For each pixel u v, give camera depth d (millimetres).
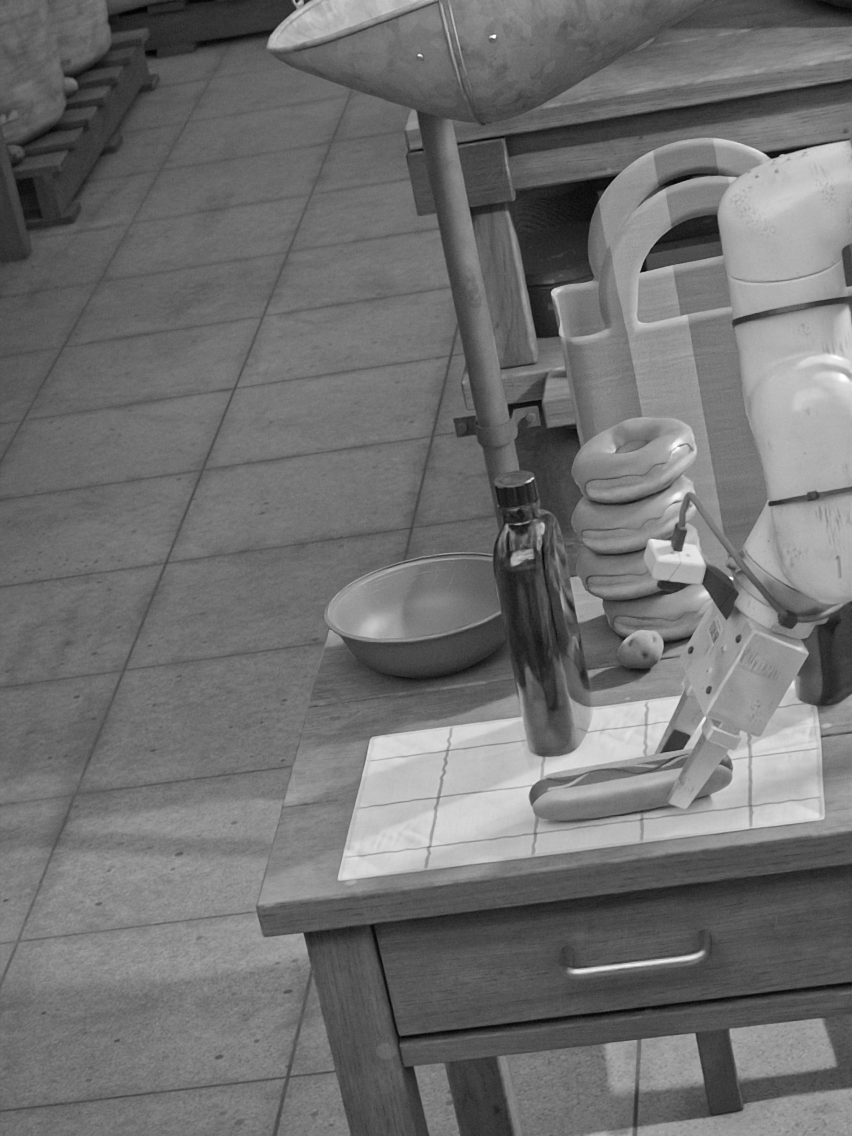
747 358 2224
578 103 3727
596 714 2528
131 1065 3772
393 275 6380
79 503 5532
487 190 3777
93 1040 3842
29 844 4358
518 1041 2411
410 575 2739
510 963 2382
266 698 4647
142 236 6975
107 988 3952
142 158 7583
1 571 5307
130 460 5682
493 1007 2398
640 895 2350
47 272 6859
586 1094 3531
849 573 2216
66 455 5770
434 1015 2405
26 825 4413
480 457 5371
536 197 4195
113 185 7409
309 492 5372
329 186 7058
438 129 3631
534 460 3931
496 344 3906
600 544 2609
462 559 2731
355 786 2495
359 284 6368
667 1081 3524
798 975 2366
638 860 2306
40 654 4954
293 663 4743
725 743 2308
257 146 7485
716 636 2327
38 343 6411
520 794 2428
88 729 4665
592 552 2641
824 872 2330
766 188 2175
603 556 2623
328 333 6123
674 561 2273
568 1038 2406
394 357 5923
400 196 6882
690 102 3715
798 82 3695
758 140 3755
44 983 3993
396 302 6219
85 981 3978
